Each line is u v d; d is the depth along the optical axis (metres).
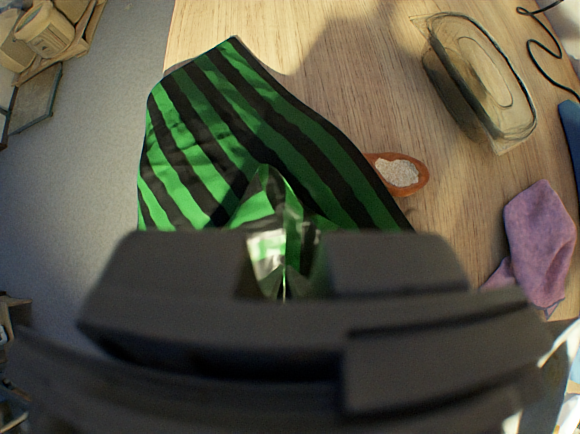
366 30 0.244
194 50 0.244
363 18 0.245
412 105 0.236
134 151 1.115
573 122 0.206
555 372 0.077
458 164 0.231
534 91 0.238
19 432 0.402
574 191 0.227
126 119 1.129
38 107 1.058
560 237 0.167
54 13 0.793
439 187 0.230
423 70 0.239
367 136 0.234
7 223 1.106
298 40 0.243
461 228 0.227
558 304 0.214
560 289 0.209
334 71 0.240
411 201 0.229
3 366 0.850
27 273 1.080
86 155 1.121
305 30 0.244
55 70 1.076
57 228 1.096
